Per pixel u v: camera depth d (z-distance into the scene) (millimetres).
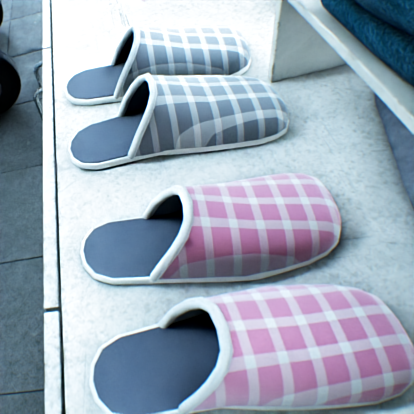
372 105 480
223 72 552
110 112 582
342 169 436
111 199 485
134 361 352
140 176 497
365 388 281
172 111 466
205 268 375
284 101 518
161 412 324
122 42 594
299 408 304
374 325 296
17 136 1308
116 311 398
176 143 490
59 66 684
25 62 1570
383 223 387
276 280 379
